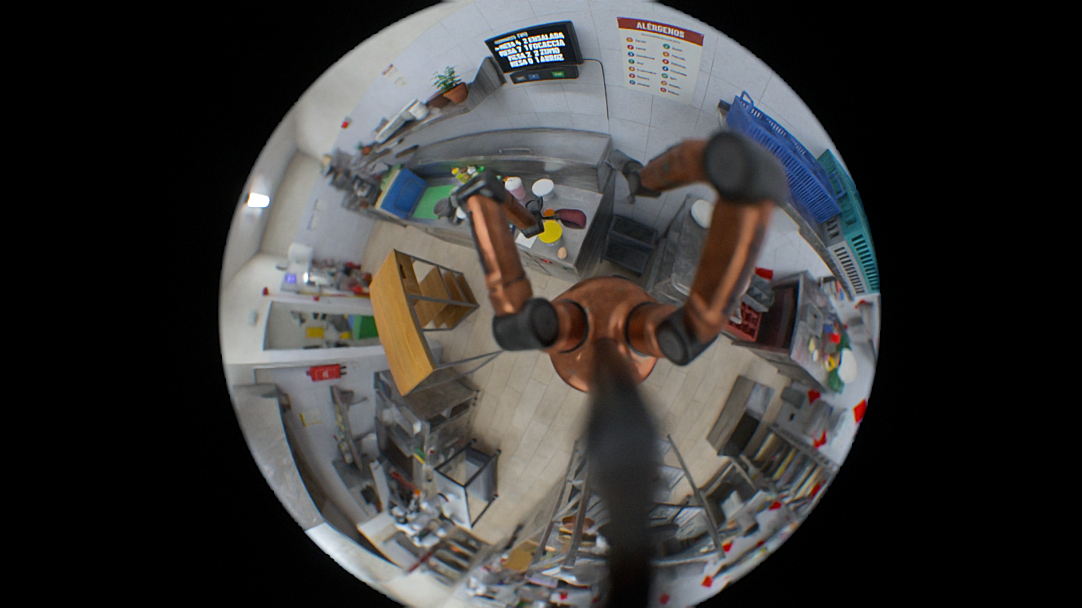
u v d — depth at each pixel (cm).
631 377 13.8
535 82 44.5
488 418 196.4
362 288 200.6
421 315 167.8
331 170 120.6
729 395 131.9
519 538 105.2
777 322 79.6
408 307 107.8
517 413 188.1
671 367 154.0
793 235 40.9
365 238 295.0
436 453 136.4
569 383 54.7
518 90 51.0
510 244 38.0
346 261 266.8
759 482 62.2
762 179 6.9
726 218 14.6
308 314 191.6
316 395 61.3
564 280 166.2
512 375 191.2
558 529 83.5
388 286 115.7
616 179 107.5
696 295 25.1
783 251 57.3
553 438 177.2
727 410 124.4
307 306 95.1
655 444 6.4
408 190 116.6
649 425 8.4
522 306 37.6
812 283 43.8
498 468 191.2
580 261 103.8
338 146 71.2
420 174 120.6
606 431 8.2
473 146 87.9
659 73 21.0
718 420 130.7
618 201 133.2
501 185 38.7
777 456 50.8
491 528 191.6
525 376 187.8
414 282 125.3
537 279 189.7
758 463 73.3
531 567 31.0
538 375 184.6
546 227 89.1
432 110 53.4
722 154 9.8
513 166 90.4
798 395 70.1
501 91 52.1
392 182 105.7
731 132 6.8
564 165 77.3
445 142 97.0
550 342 39.6
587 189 91.8
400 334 108.4
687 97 25.8
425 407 126.7
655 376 157.4
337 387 81.9
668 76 20.5
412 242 245.3
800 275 52.2
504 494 187.8
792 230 39.4
